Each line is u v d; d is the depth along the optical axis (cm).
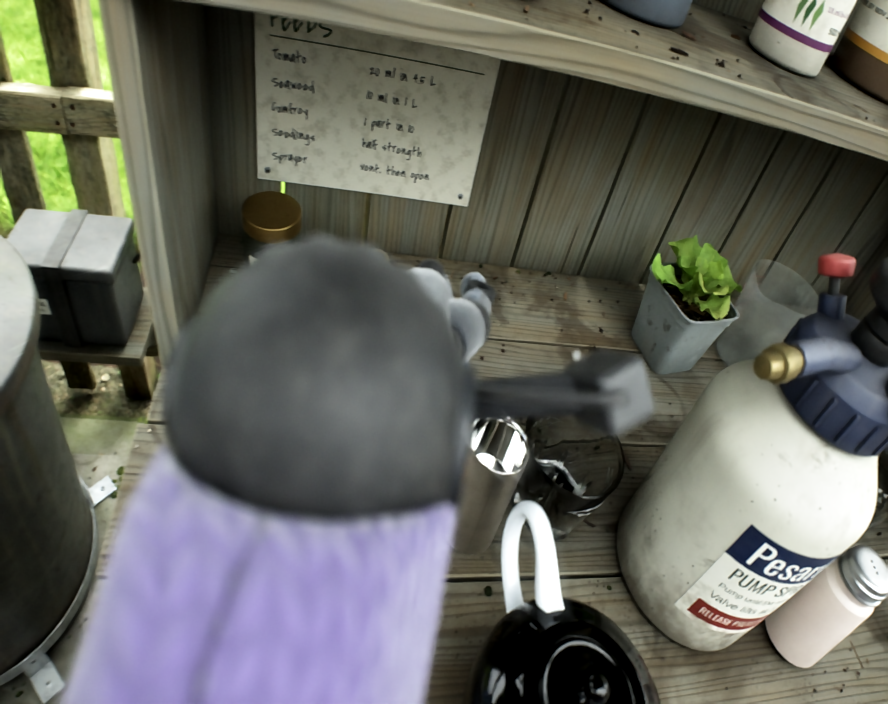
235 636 7.7
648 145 63.3
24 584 62.2
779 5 42.7
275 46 51.6
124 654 7.4
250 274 10.9
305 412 9.5
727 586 37.9
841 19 41.3
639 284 76.4
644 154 64.0
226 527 9.0
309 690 7.6
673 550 40.6
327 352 9.8
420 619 9.9
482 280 32.1
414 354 10.6
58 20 88.5
